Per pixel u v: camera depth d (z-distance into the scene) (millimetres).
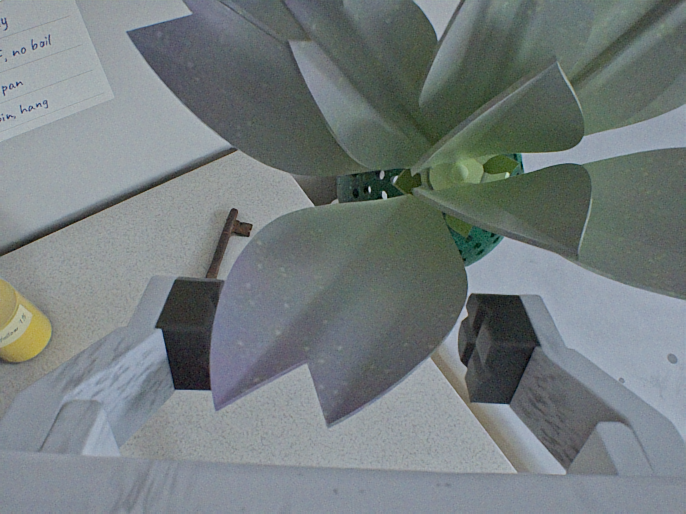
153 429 438
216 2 106
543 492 59
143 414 92
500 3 93
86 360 80
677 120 756
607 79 114
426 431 455
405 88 118
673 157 123
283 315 102
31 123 434
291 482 58
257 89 114
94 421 71
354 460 439
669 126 748
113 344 84
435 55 95
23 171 469
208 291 97
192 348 92
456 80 111
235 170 582
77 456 60
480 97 123
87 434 69
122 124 495
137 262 516
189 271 515
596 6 106
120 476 57
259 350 95
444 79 108
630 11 105
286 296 105
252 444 439
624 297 596
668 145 727
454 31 92
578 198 104
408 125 129
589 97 119
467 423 461
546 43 102
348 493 57
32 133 444
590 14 92
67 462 58
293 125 121
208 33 104
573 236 91
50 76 411
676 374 553
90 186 533
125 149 522
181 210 550
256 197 566
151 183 585
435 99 114
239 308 98
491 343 91
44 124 443
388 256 121
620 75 112
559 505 57
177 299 95
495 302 100
